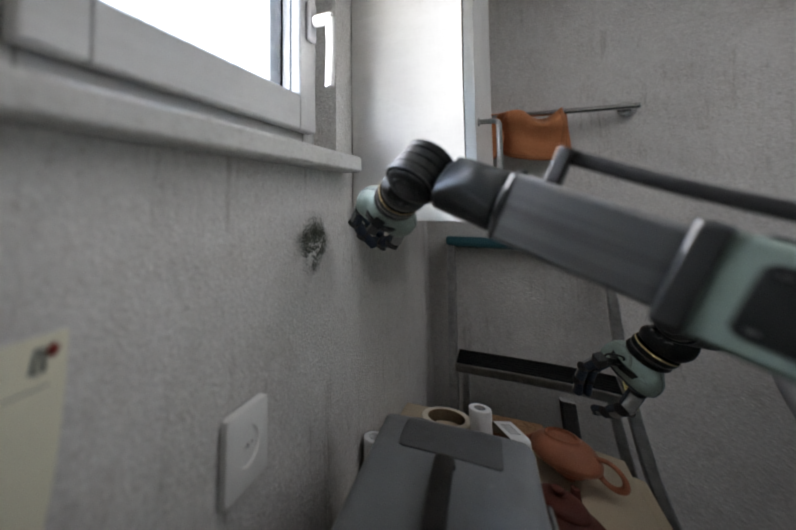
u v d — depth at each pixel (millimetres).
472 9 811
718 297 341
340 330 796
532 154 1333
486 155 964
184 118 395
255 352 552
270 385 580
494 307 1404
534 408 1341
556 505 725
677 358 822
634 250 372
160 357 414
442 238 1488
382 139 863
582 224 394
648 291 366
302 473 647
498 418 1036
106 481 362
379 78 876
